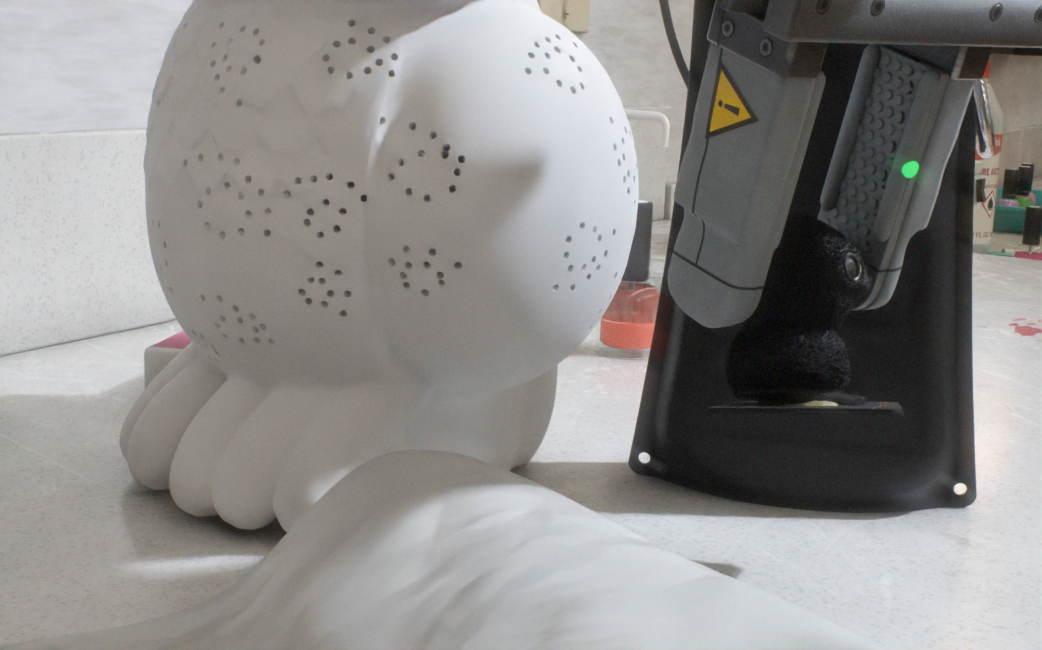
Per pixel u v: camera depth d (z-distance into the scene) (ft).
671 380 1.602
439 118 1.313
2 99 2.143
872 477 1.553
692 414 1.586
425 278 1.334
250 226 1.350
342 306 1.356
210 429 1.437
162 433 1.496
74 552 1.361
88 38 2.271
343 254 1.335
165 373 1.581
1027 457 1.819
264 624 1.117
